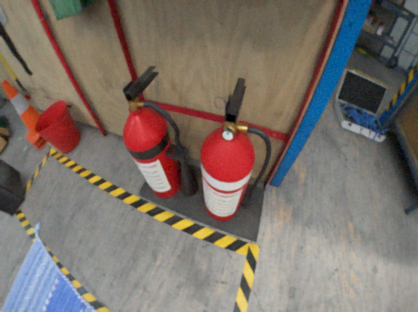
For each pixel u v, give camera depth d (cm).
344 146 85.3
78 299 49.5
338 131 92.1
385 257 49.2
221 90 48.5
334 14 22.4
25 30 51.0
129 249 62.4
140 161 50.6
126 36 43.9
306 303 47.5
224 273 57.0
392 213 59.2
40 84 88.2
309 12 24.8
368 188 69.1
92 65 58.2
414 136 61.5
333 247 57.0
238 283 54.7
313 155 83.0
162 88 56.2
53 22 44.8
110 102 73.8
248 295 52.0
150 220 69.2
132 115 43.3
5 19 45.5
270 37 32.1
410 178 68.0
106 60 53.9
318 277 51.8
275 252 59.5
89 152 92.0
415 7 103.7
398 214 58.1
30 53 64.4
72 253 60.0
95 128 103.5
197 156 80.9
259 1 27.4
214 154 39.1
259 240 62.7
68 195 76.3
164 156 53.5
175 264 59.4
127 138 45.5
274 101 44.1
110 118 85.3
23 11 42.0
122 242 64.0
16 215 68.3
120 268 58.1
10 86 68.6
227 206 52.5
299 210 67.7
